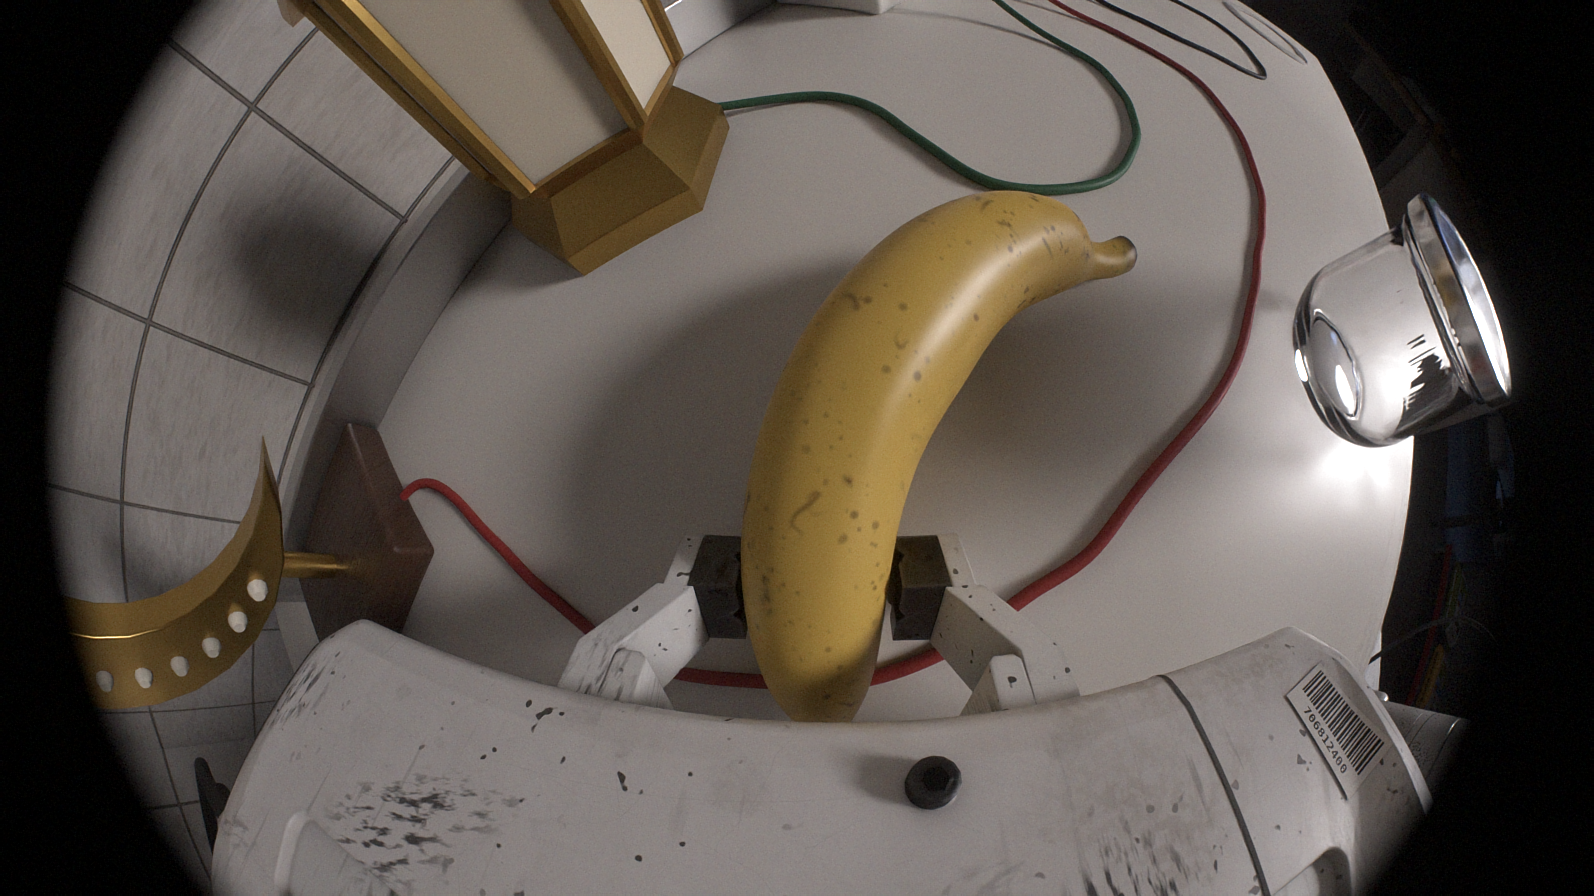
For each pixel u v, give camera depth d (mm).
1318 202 82
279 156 93
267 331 142
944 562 78
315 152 114
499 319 145
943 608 74
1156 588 83
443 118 64
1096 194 108
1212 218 96
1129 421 93
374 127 139
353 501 119
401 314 137
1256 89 99
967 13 142
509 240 156
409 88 52
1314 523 69
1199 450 86
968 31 138
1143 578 84
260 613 77
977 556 96
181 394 87
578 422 125
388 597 111
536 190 102
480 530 121
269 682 195
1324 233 80
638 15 81
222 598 59
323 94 94
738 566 81
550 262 145
